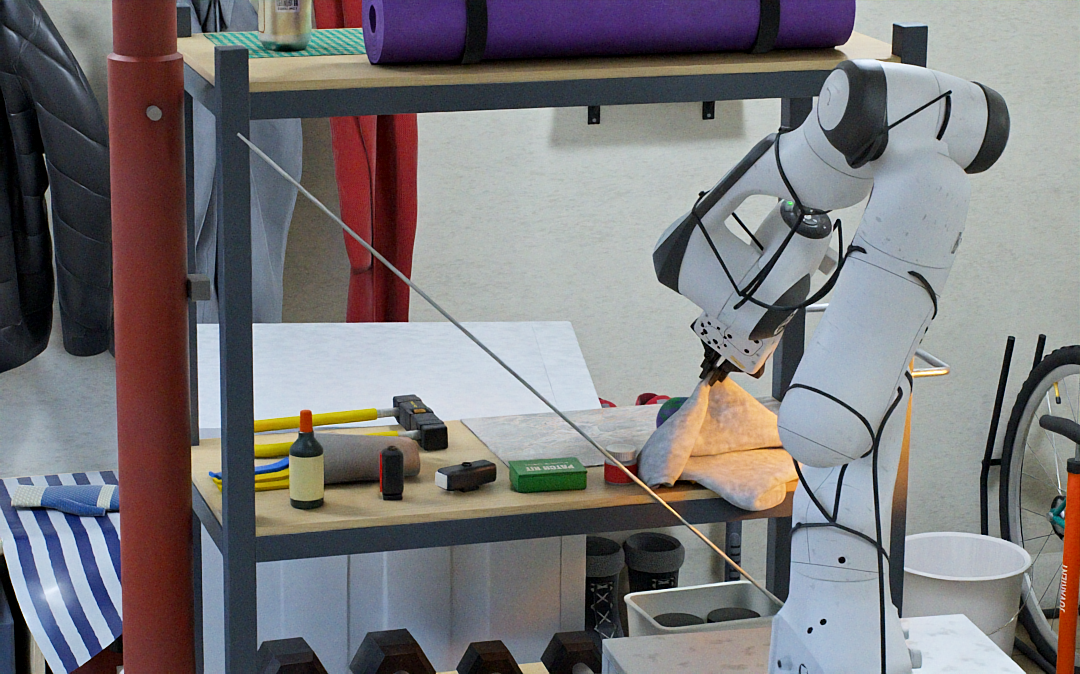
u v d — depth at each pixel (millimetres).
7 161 5044
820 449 3126
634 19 3564
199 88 3520
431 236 5455
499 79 3498
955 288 5817
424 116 5394
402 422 3967
